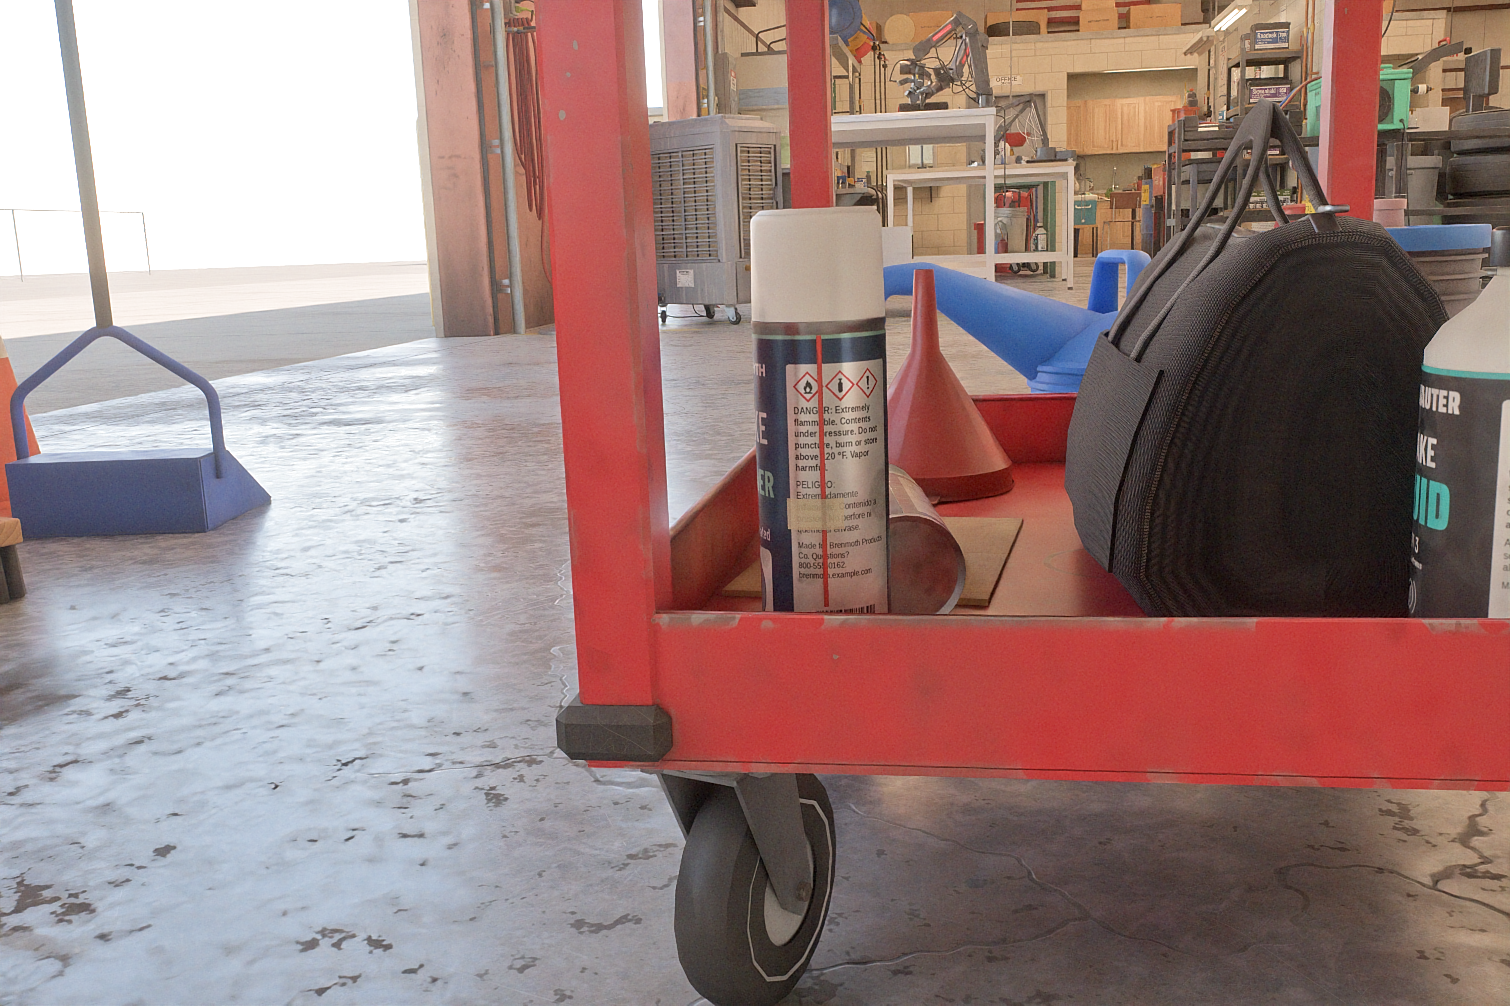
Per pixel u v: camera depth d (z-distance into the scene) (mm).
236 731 1121
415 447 2719
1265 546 687
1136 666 548
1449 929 739
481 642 1349
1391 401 665
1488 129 5533
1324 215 685
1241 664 542
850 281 628
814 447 639
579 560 575
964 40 6208
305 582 1625
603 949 752
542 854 872
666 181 6418
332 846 896
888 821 902
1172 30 16585
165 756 1070
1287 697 541
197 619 1476
